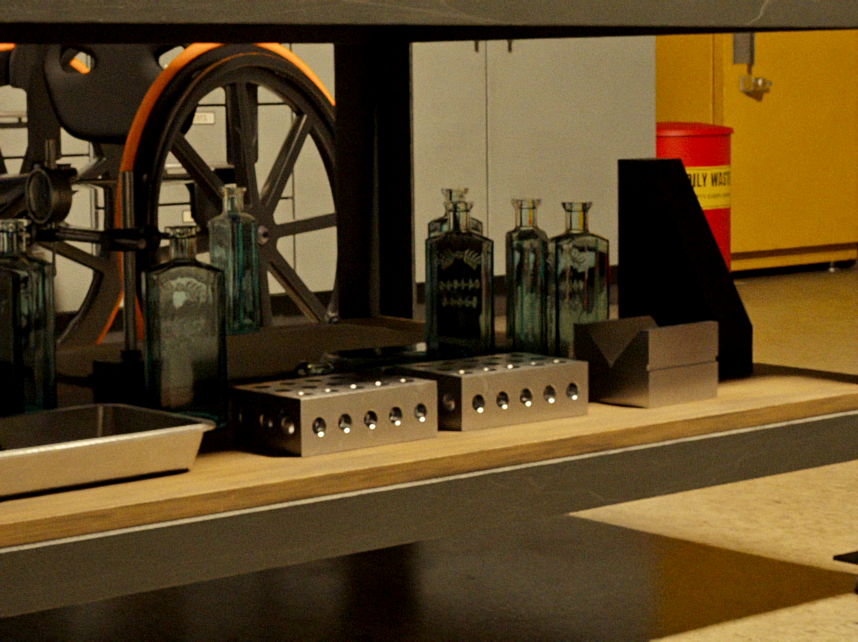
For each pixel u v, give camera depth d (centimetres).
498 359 212.5
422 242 469.9
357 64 294.6
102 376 211.6
